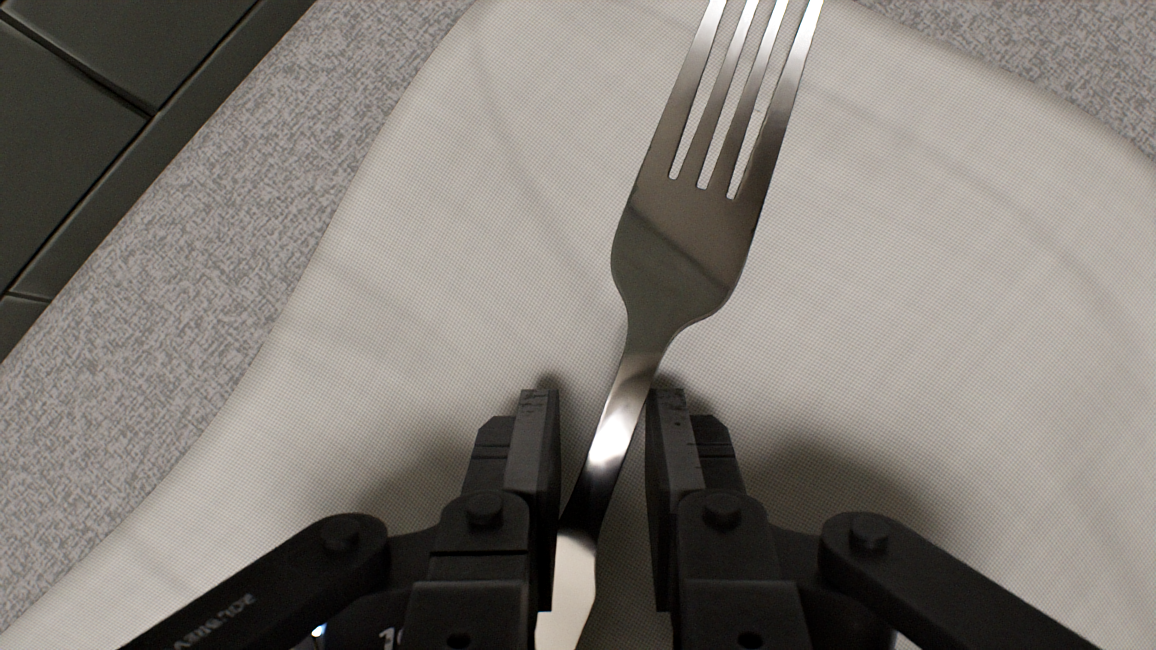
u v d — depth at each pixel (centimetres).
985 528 16.2
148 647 8.7
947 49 17.2
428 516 16.6
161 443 17.0
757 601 8.6
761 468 16.5
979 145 17.0
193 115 36.7
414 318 17.0
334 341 17.0
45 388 17.2
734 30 17.4
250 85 17.9
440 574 9.9
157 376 17.1
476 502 11.1
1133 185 16.8
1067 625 16.0
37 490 17.0
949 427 16.4
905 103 17.1
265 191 17.4
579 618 14.8
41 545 16.8
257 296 17.2
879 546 10.2
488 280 17.0
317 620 9.6
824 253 16.9
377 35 17.7
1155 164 16.8
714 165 17.1
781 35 17.3
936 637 8.9
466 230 17.1
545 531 12.1
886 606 9.5
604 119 17.3
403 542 11.4
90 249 37.1
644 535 16.4
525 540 10.6
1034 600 16.0
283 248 17.3
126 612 16.6
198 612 9.3
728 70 17.1
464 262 17.1
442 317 17.0
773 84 17.2
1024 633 8.7
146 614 16.5
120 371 17.2
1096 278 16.6
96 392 17.1
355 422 16.8
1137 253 16.6
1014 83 17.1
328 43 17.7
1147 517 16.1
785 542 11.2
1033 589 16.1
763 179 16.9
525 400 14.6
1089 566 16.1
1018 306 16.6
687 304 15.6
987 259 16.7
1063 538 16.1
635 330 15.1
